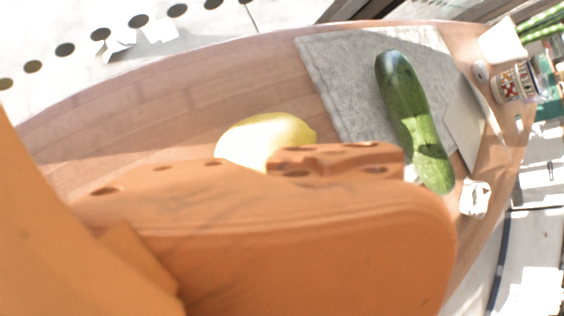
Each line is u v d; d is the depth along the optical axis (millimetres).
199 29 1141
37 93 767
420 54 300
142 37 1019
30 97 747
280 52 215
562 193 1449
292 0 1404
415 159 231
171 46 1073
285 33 221
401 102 213
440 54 328
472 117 335
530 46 588
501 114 429
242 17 1246
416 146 222
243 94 195
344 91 230
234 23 1222
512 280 1769
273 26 1312
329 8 598
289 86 212
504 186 381
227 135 147
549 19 278
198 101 180
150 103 166
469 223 299
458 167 302
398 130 232
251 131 142
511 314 1553
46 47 795
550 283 1287
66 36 848
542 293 1324
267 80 205
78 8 880
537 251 1620
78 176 137
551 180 1566
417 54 297
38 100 768
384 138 241
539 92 315
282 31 220
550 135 1492
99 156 145
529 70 315
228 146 141
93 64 906
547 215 1656
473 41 432
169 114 170
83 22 892
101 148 147
